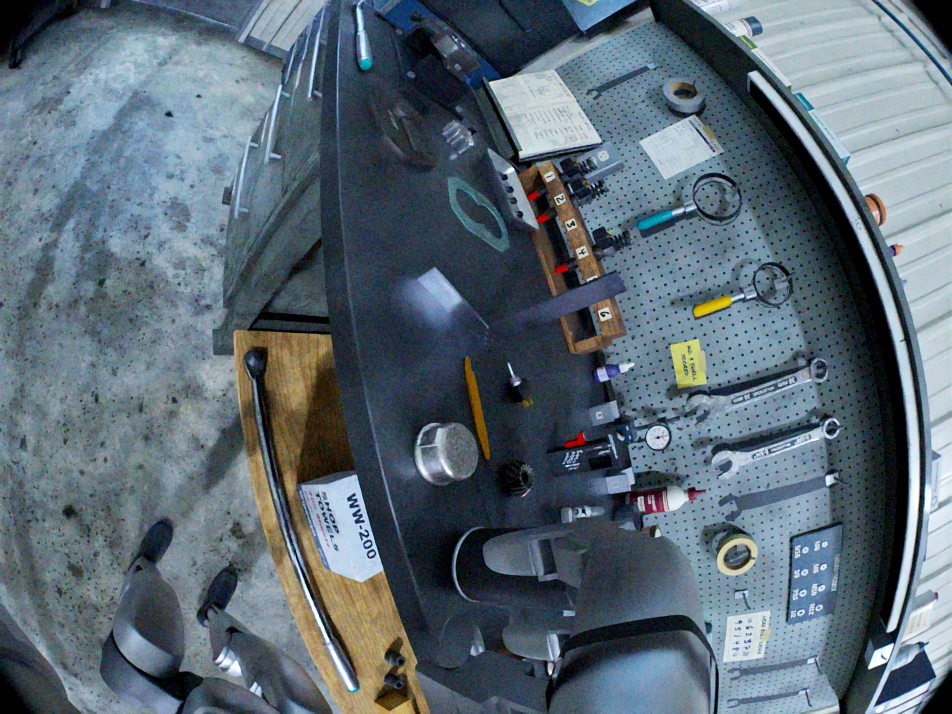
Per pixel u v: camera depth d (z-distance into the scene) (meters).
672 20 0.574
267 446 0.762
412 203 0.429
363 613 0.810
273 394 0.853
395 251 0.373
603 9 0.759
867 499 0.397
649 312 0.787
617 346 0.840
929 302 0.307
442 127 0.595
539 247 0.758
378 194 0.378
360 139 0.380
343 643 0.717
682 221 0.721
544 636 0.136
